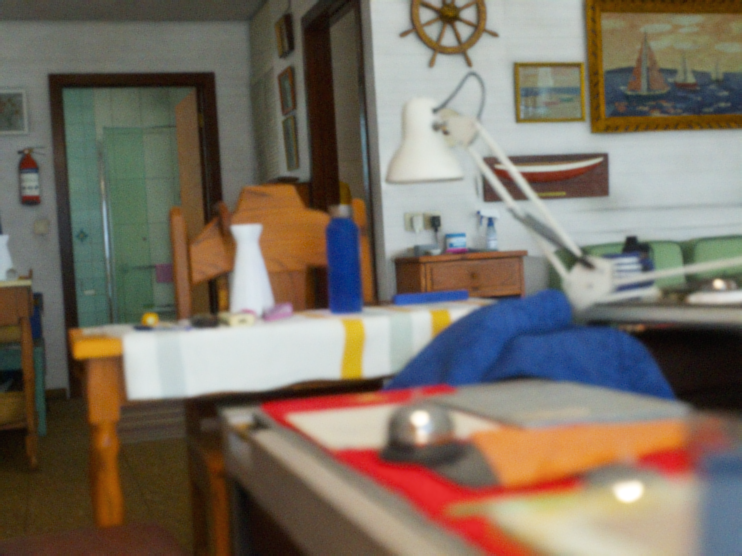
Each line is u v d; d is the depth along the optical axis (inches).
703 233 201.68
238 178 288.95
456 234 182.40
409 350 81.78
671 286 70.78
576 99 193.32
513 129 190.22
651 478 30.14
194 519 95.45
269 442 52.67
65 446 200.84
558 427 51.61
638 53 196.71
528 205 191.19
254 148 289.21
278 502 49.53
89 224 372.74
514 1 190.08
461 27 187.20
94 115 373.01
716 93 201.77
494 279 174.39
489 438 48.75
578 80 193.21
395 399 64.92
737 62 202.91
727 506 20.28
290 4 237.51
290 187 99.62
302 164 236.58
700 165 201.37
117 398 76.54
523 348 72.32
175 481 162.33
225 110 287.78
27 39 272.96
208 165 288.22
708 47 200.97
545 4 191.83
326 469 45.19
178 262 95.89
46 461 186.14
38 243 274.14
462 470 42.60
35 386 214.43
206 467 81.71
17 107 271.89
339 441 50.53
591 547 18.96
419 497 38.72
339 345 79.90
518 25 190.34
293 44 236.39
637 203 197.56
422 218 185.06
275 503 50.24
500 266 174.68
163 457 183.19
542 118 191.42
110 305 374.16
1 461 188.84
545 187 191.27
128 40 280.25
